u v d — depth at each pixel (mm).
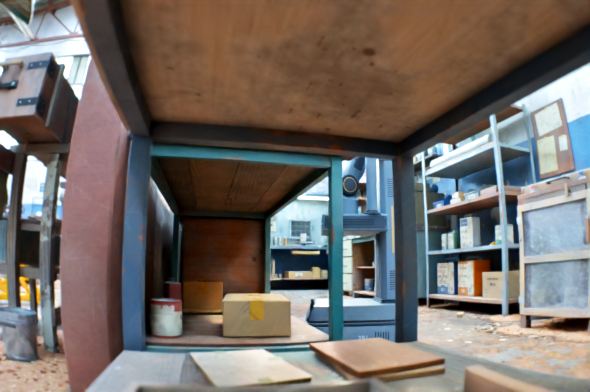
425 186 3868
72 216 906
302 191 1712
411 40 530
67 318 858
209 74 636
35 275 1320
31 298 1857
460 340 1974
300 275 7200
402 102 758
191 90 695
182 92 701
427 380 582
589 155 2327
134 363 638
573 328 1720
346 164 2049
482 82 646
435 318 2924
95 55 525
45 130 1217
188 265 2497
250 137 898
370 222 1790
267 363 688
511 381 403
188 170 1480
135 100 632
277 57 589
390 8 455
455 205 3355
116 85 566
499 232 2894
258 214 2643
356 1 444
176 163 1373
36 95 1060
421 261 3976
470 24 472
